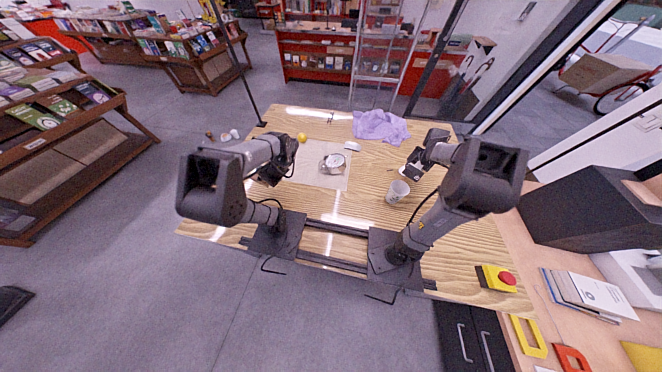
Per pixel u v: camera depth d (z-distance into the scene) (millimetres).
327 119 1094
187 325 1104
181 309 1155
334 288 1232
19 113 1236
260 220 385
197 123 2516
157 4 4347
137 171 1928
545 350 620
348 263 538
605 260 779
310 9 3672
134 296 1200
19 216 1370
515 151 257
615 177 678
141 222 1546
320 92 3137
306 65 3044
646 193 621
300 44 2846
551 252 844
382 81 1079
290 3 3686
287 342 1055
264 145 347
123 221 1551
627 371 597
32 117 1283
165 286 1238
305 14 3661
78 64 2620
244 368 986
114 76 3575
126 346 1043
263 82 3402
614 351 628
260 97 3014
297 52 2946
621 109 938
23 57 2183
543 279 768
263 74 3652
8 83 1410
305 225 639
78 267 1315
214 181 263
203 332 1083
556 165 1184
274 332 1083
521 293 514
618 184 656
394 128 935
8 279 1264
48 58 2348
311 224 619
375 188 755
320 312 1146
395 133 925
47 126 1342
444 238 617
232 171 237
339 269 553
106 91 1766
